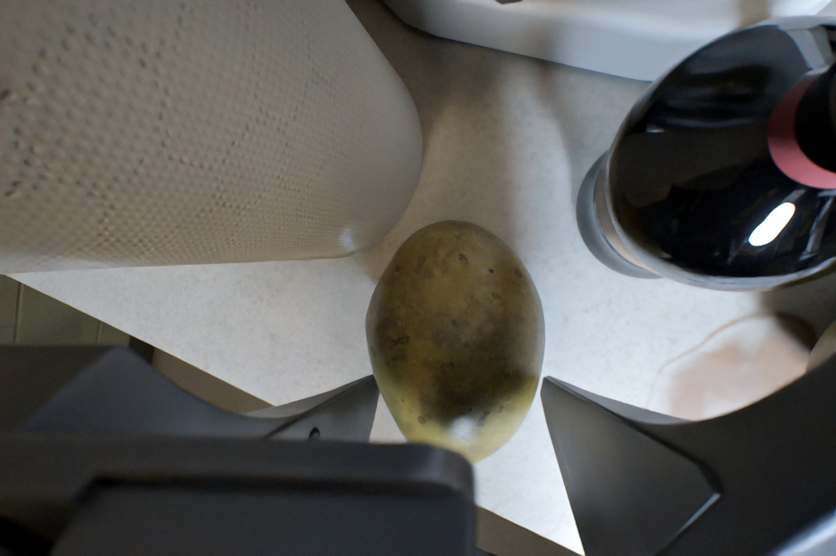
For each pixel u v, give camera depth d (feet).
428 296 0.379
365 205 0.458
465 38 0.505
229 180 0.251
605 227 0.390
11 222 0.175
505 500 0.610
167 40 0.176
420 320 0.373
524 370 0.390
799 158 0.201
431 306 0.374
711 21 0.360
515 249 0.559
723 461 0.168
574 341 0.552
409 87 0.570
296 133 0.282
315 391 0.679
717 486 0.172
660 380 0.528
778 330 0.485
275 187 0.295
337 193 0.383
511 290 0.389
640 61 0.428
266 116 0.248
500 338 0.366
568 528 0.588
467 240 0.407
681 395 0.521
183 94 0.192
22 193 0.166
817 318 0.473
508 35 0.463
